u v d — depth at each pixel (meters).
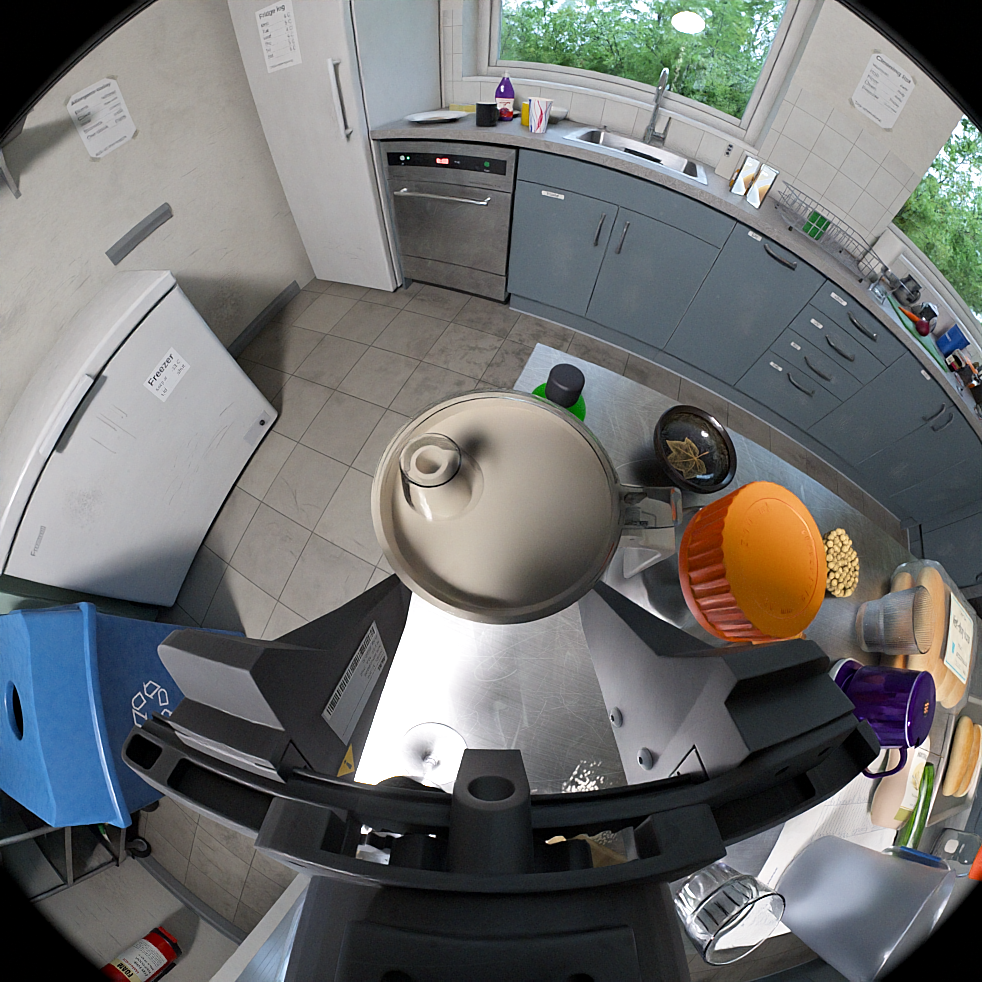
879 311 0.616
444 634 0.261
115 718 0.363
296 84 0.557
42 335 0.443
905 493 1.113
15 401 0.415
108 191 0.401
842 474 1.408
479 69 0.848
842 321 0.773
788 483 0.327
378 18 0.395
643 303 1.221
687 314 1.162
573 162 0.800
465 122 0.822
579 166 0.806
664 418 0.298
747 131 0.700
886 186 0.436
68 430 0.446
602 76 0.755
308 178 1.004
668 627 0.079
